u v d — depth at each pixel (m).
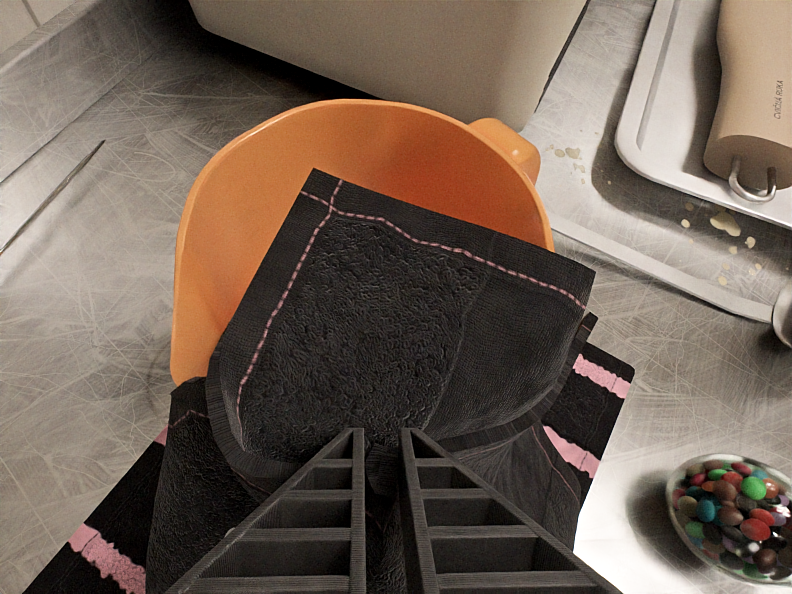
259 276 0.126
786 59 0.402
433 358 0.127
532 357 0.131
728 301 0.331
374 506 0.114
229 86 0.407
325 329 0.125
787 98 0.376
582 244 0.352
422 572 0.079
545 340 0.131
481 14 0.295
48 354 0.290
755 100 0.373
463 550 0.088
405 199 0.232
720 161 0.376
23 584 0.236
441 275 0.131
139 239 0.331
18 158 0.349
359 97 0.410
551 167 0.386
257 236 0.218
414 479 0.102
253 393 0.122
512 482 0.207
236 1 0.368
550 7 0.282
